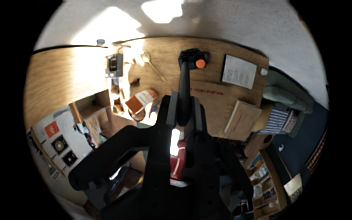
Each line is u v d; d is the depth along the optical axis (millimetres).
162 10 188
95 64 458
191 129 65
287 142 807
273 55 262
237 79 409
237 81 413
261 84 383
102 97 1912
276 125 816
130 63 511
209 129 550
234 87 437
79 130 1417
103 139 1836
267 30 124
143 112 587
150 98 454
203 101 494
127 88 584
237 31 235
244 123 422
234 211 954
